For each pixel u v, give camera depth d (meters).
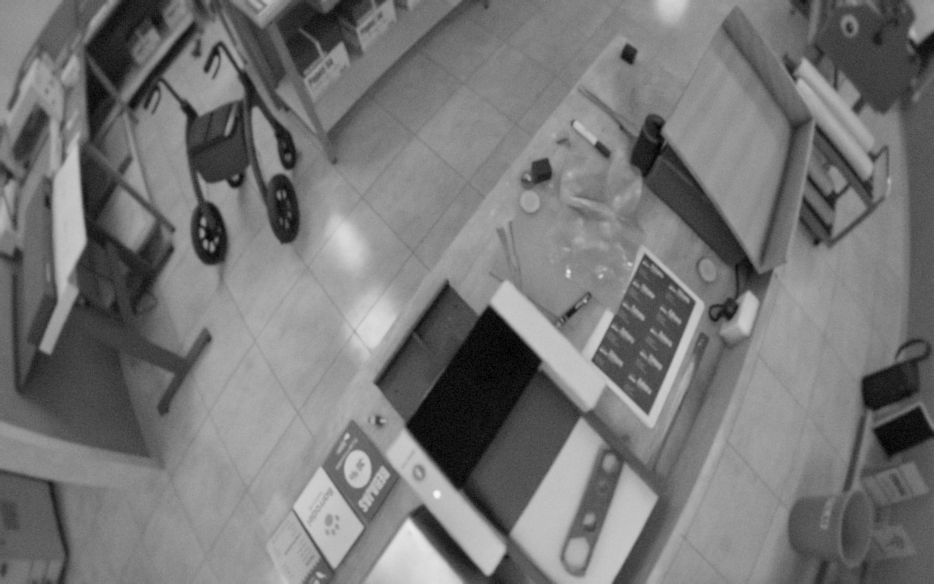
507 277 0.839
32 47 1.319
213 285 1.837
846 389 1.543
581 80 1.018
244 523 1.467
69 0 1.511
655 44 2.290
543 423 0.628
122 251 1.550
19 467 0.621
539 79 2.175
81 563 1.287
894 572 0.931
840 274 1.752
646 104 0.991
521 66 2.212
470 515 0.519
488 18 2.369
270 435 1.595
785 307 1.705
